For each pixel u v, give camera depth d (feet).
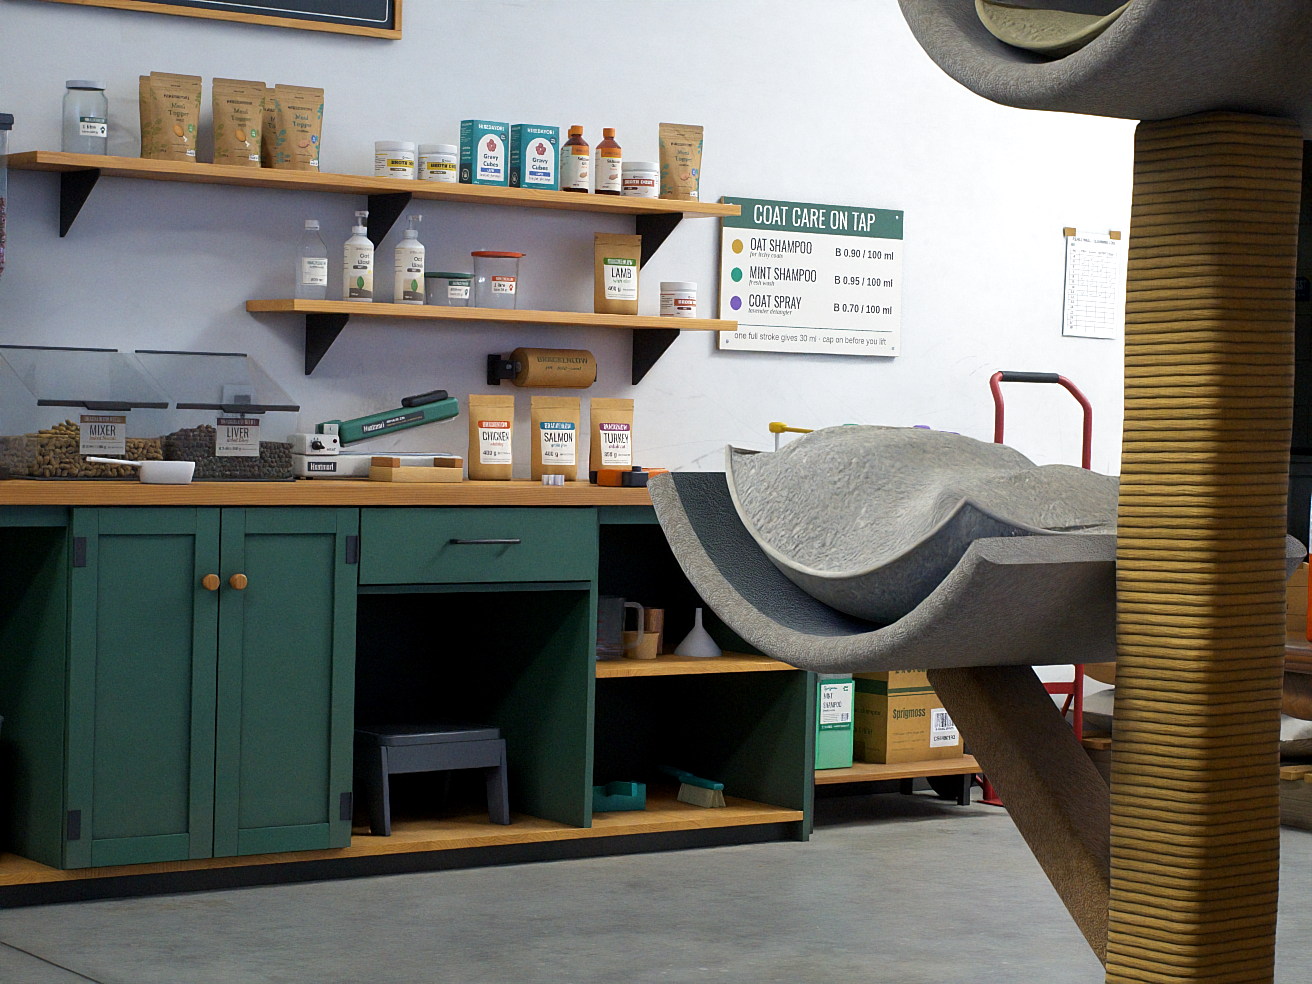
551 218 23.666
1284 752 25.135
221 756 19.836
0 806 20.031
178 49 21.630
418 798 23.076
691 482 8.971
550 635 22.111
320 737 20.315
